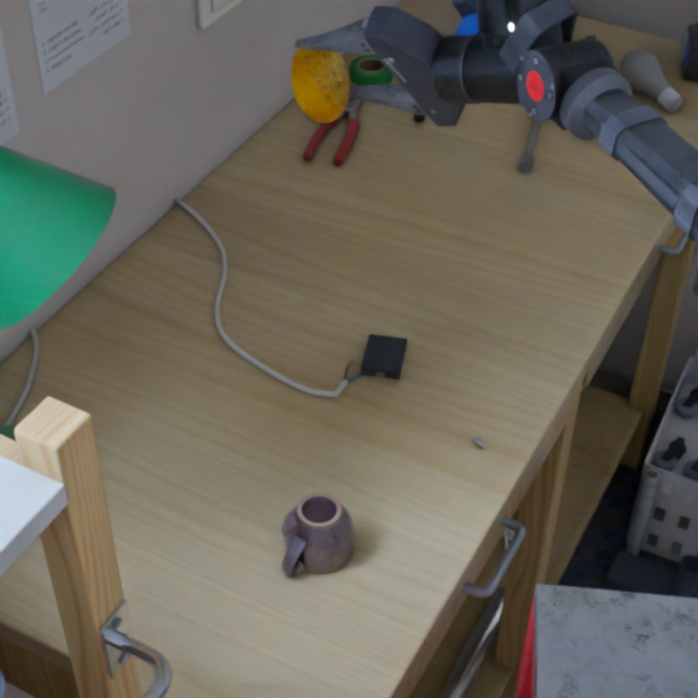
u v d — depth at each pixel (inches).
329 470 47.52
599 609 41.55
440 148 64.43
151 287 55.68
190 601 42.88
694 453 87.01
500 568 48.42
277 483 47.00
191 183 61.35
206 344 52.85
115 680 35.07
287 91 67.33
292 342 53.00
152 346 52.72
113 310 54.46
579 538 81.17
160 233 58.70
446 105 43.08
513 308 54.83
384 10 40.73
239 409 49.94
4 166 36.41
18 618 42.26
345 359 52.23
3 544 27.70
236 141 64.05
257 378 51.31
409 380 51.31
